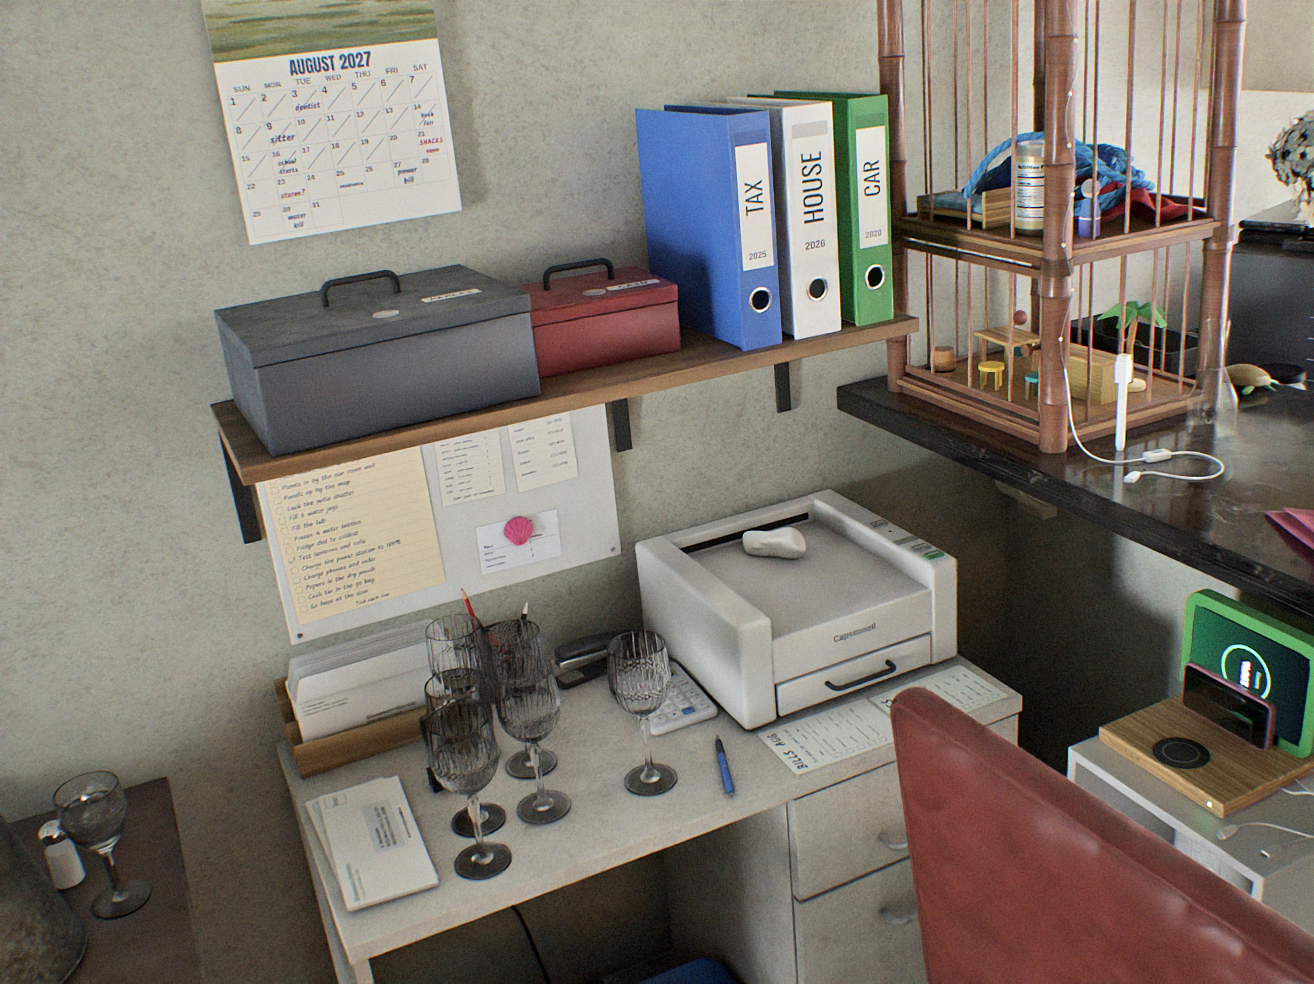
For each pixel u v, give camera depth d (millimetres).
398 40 1547
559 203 1716
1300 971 607
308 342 1340
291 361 1338
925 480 2153
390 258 1637
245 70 1481
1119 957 736
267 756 1772
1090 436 1681
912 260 2003
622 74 1700
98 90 1428
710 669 1726
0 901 1272
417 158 1602
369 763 1679
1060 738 2269
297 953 1891
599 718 1736
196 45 1459
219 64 1466
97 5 1401
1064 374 1613
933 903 924
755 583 1796
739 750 1632
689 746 1651
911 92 1908
